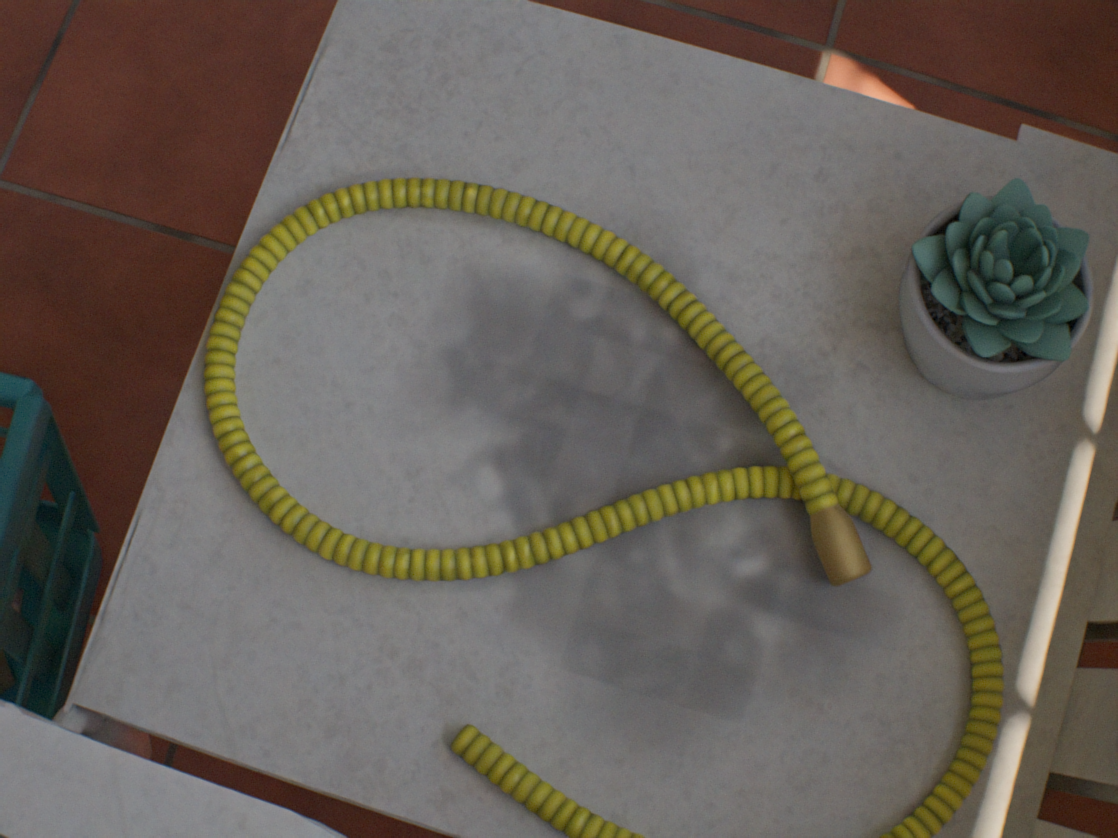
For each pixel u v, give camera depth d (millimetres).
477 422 813
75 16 1421
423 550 785
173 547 799
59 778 563
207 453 811
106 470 1313
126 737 868
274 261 825
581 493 803
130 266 1358
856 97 856
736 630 785
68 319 1347
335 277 834
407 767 771
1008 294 728
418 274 834
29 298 1352
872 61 1396
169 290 1351
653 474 805
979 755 753
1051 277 737
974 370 753
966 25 1405
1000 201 762
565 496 803
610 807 764
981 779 765
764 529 797
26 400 1014
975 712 761
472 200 829
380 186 831
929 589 789
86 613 1263
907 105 1385
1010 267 721
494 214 831
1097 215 837
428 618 789
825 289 828
